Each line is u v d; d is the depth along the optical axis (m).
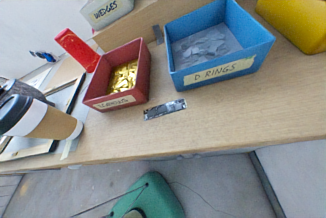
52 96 0.384
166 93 0.194
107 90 0.253
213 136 0.134
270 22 0.177
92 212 1.012
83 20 0.499
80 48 0.296
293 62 0.139
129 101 0.193
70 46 0.283
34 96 0.282
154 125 0.173
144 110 0.194
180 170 0.906
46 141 0.265
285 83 0.132
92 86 0.226
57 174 1.402
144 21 0.258
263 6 0.184
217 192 0.759
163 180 0.887
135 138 0.174
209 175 0.819
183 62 0.200
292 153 0.419
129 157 0.165
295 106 0.118
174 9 0.241
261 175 0.679
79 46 0.293
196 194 0.796
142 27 0.268
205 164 0.861
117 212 0.772
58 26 0.514
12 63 0.664
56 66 0.549
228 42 0.187
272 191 0.605
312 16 0.122
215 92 0.160
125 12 0.257
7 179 1.518
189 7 0.240
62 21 0.498
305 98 0.118
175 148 0.144
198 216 0.738
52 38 0.557
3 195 1.461
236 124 0.131
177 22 0.216
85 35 0.554
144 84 0.195
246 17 0.148
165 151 0.147
